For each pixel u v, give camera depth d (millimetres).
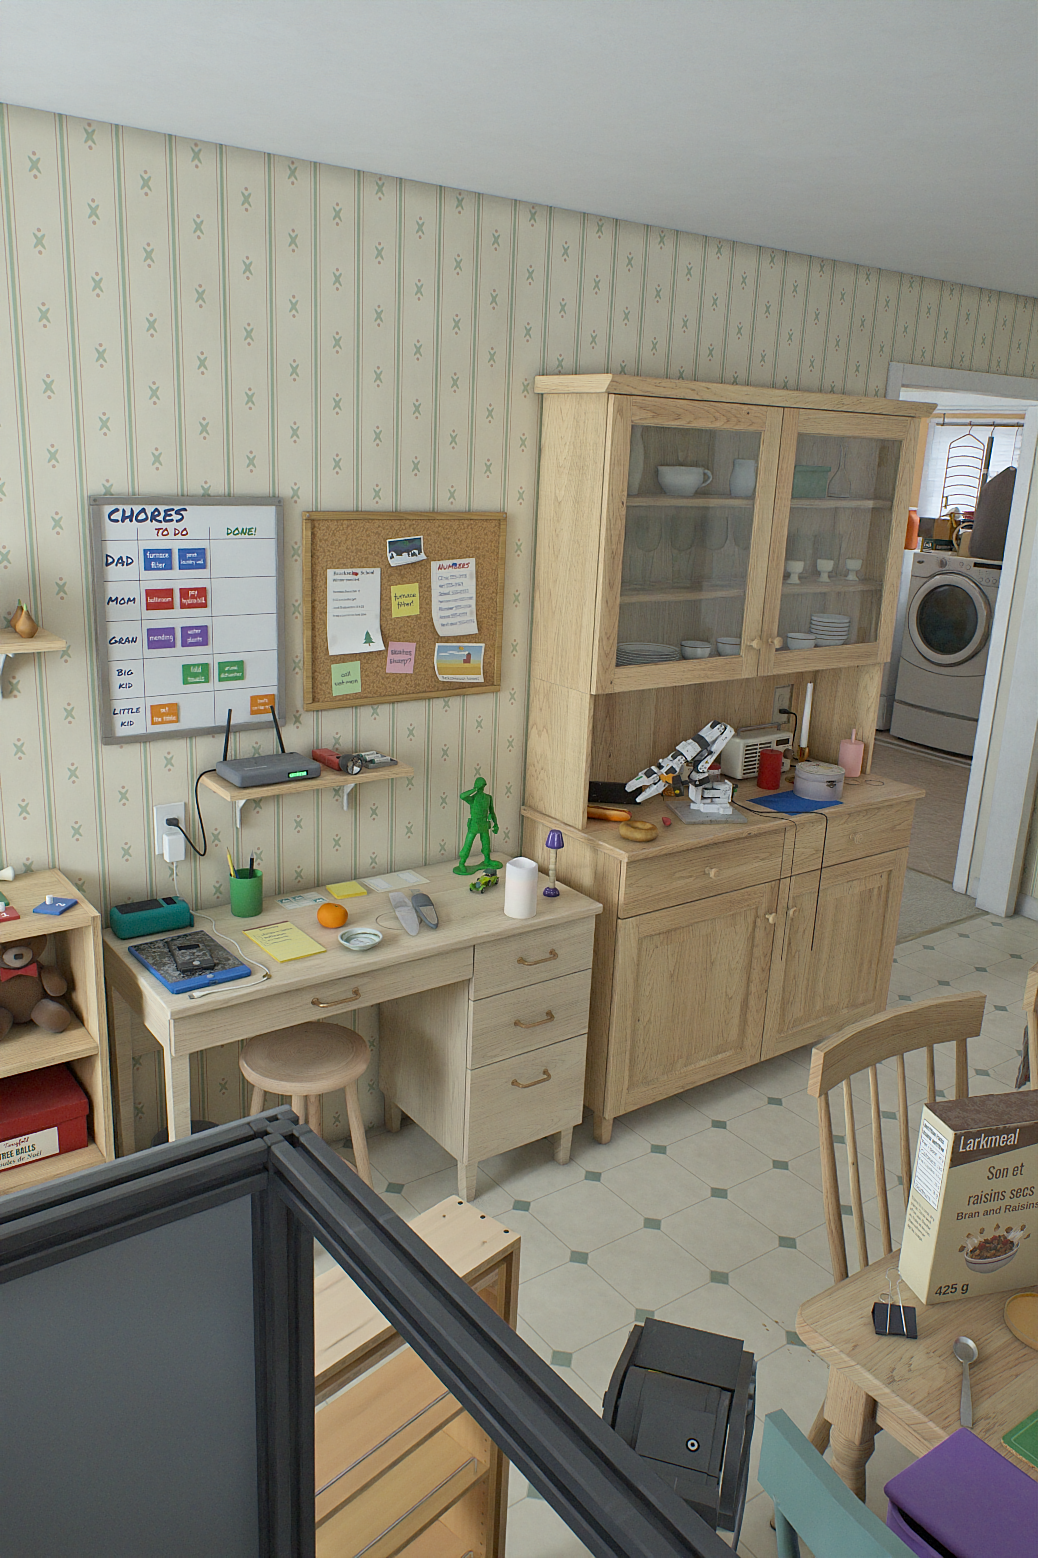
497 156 2370
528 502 3017
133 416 2398
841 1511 1053
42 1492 705
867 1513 1047
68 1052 2341
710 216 2881
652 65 1765
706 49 1684
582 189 2641
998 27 1549
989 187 2449
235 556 2589
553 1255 2755
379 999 2584
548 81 1865
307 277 2537
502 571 3005
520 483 2988
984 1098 1562
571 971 2910
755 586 3190
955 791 6782
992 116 1947
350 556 2752
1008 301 3950
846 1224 2913
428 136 2237
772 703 3743
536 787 3200
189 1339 743
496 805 3202
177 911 2621
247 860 2801
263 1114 738
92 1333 699
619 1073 3116
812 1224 2907
